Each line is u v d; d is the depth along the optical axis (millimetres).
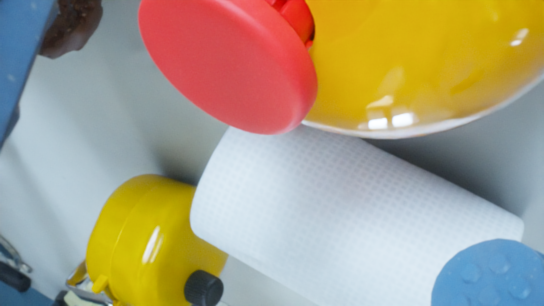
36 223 503
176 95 234
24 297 874
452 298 96
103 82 257
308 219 167
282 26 79
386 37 85
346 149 175
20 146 376
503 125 159
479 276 95
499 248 96
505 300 91
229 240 179
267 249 173
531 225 183
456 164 180
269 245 172
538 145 158
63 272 595
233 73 87
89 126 299
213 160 175
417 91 91
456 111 95
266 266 178
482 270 96
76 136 317
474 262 97
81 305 552
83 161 339
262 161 171
